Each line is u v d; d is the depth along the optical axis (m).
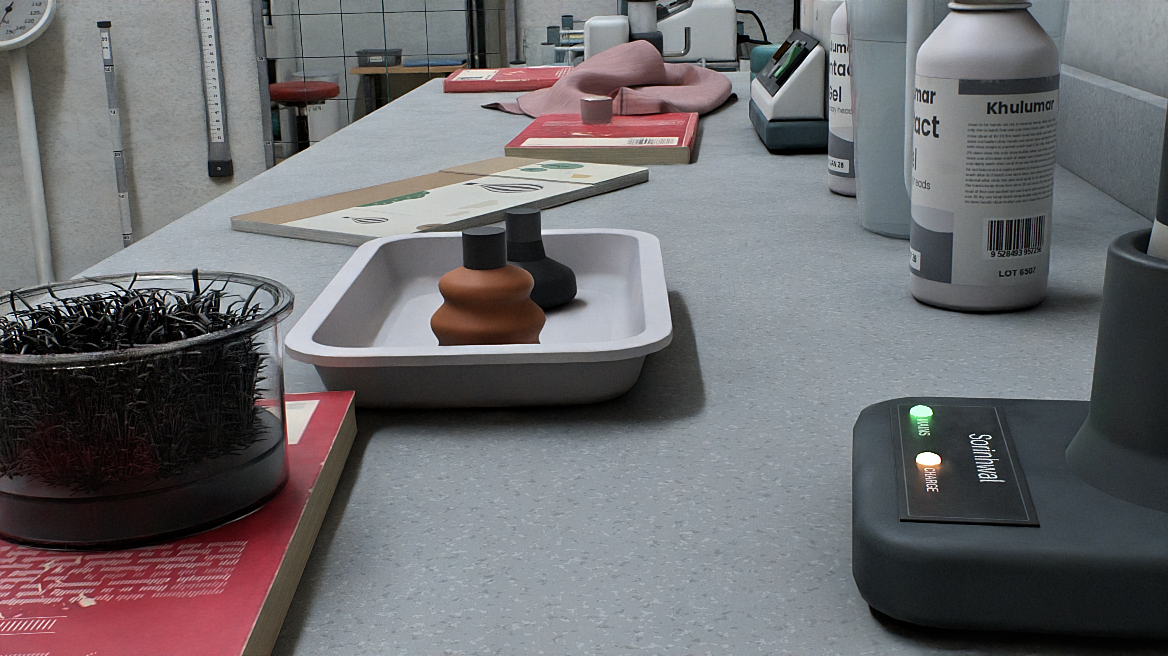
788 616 0.330
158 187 3.555
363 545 0.376
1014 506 0.325
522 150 1.003
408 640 0.324
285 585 0.342
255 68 3.462
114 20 3.457
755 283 0.647
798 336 0.560
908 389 0.491
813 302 0.611
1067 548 0.306
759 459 0.430
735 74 1.626
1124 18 0.902
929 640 0.317
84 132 3.532
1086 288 0.621
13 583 0.330
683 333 0.569
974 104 0.564
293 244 0.761
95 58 3.484
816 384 0.500
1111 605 0.303
